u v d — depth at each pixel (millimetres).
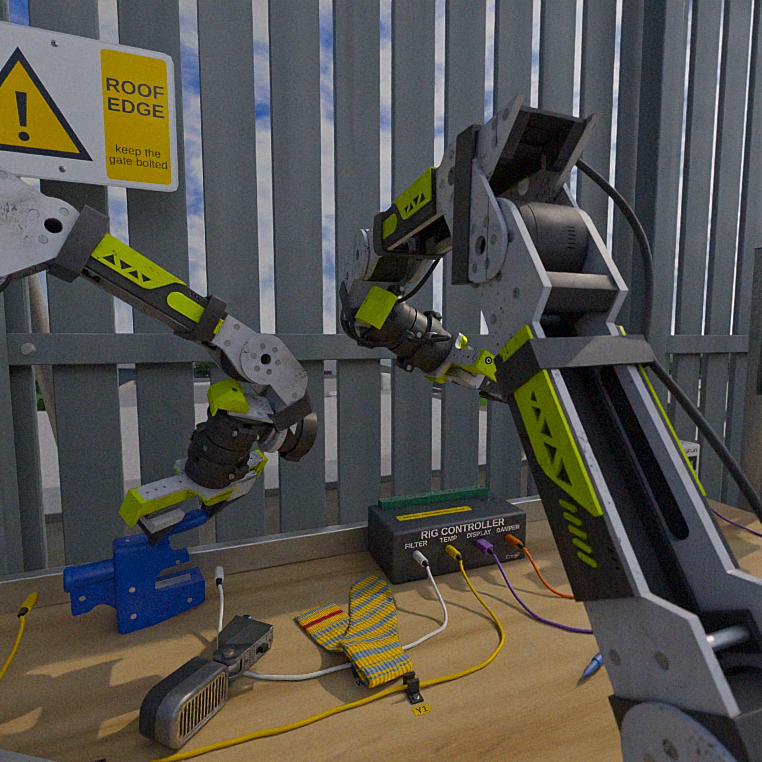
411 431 969
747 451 966
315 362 883
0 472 647
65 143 637
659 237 1051
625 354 243
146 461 792
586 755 363
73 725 392
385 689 431
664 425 233
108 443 769
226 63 784
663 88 1018
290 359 496
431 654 479
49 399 943
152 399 787
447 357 522
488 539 659
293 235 848
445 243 431
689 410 230
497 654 479
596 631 205
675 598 221
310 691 429
